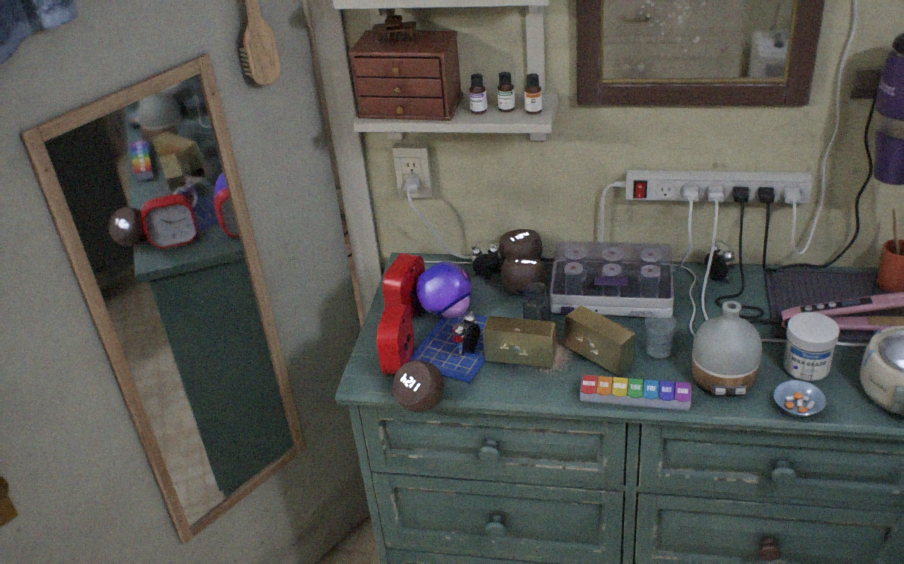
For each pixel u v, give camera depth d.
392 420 1.706
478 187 1.902
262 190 1.806
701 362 1.565
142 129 1.554
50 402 1.607
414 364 1.608
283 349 2.003
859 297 1.760
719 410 1.556
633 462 1.665
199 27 1.577
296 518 2.239
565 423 1.633
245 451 2.013
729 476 1.645
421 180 1.889
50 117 1.433
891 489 1.595
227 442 1.962
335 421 2.225
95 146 1.500
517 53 1.717
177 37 1.552
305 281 1.983
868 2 1.558
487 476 1.753
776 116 1.704
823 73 1.642
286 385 2.030
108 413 1.709
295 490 2.199
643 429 1.609
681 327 1.737
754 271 1.858
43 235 1.491
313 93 1.820
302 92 1.798
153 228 1.638
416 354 1.732
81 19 1.417
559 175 1.854
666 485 1.681
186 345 1.786
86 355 1.630
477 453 1.728
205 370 1.845
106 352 1.654
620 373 1.630
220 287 1.801
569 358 1.692
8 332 1.503
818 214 1.784
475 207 1.932
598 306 1.764
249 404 1.973
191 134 1.631
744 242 1.872
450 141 1.851
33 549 1.686
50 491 1.671
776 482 1.587
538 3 1.513
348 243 3.571
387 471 1.794
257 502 2.110
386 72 1.648
